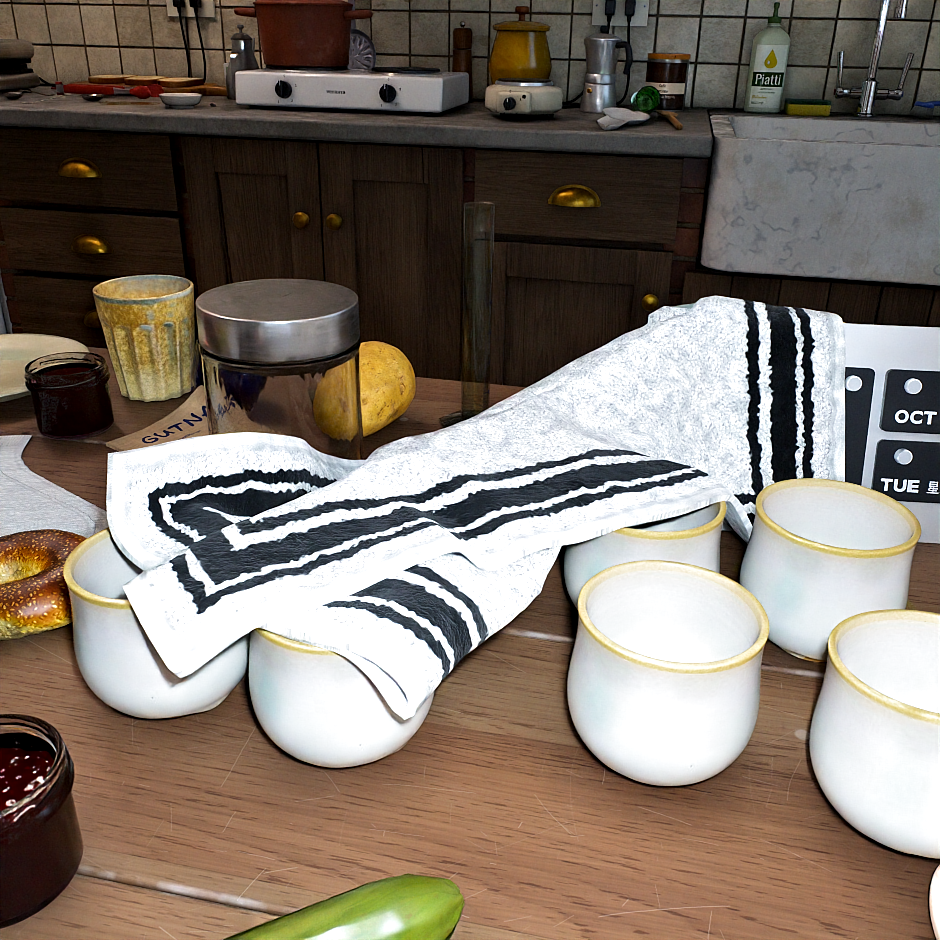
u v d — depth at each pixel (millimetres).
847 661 417
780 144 1669
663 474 528
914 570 612
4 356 932
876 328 621
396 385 771
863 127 2052
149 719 470
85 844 398
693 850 401
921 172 1642
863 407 628
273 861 392
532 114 1890
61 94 2256
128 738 457
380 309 2017
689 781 410
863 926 369
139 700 435
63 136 1992
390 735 414
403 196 1902
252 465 512
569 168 1803
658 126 1839
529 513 483
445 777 437
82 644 436
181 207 2024
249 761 444
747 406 628
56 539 569
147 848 397
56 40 2505
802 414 626
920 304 1774
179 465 483
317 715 400
